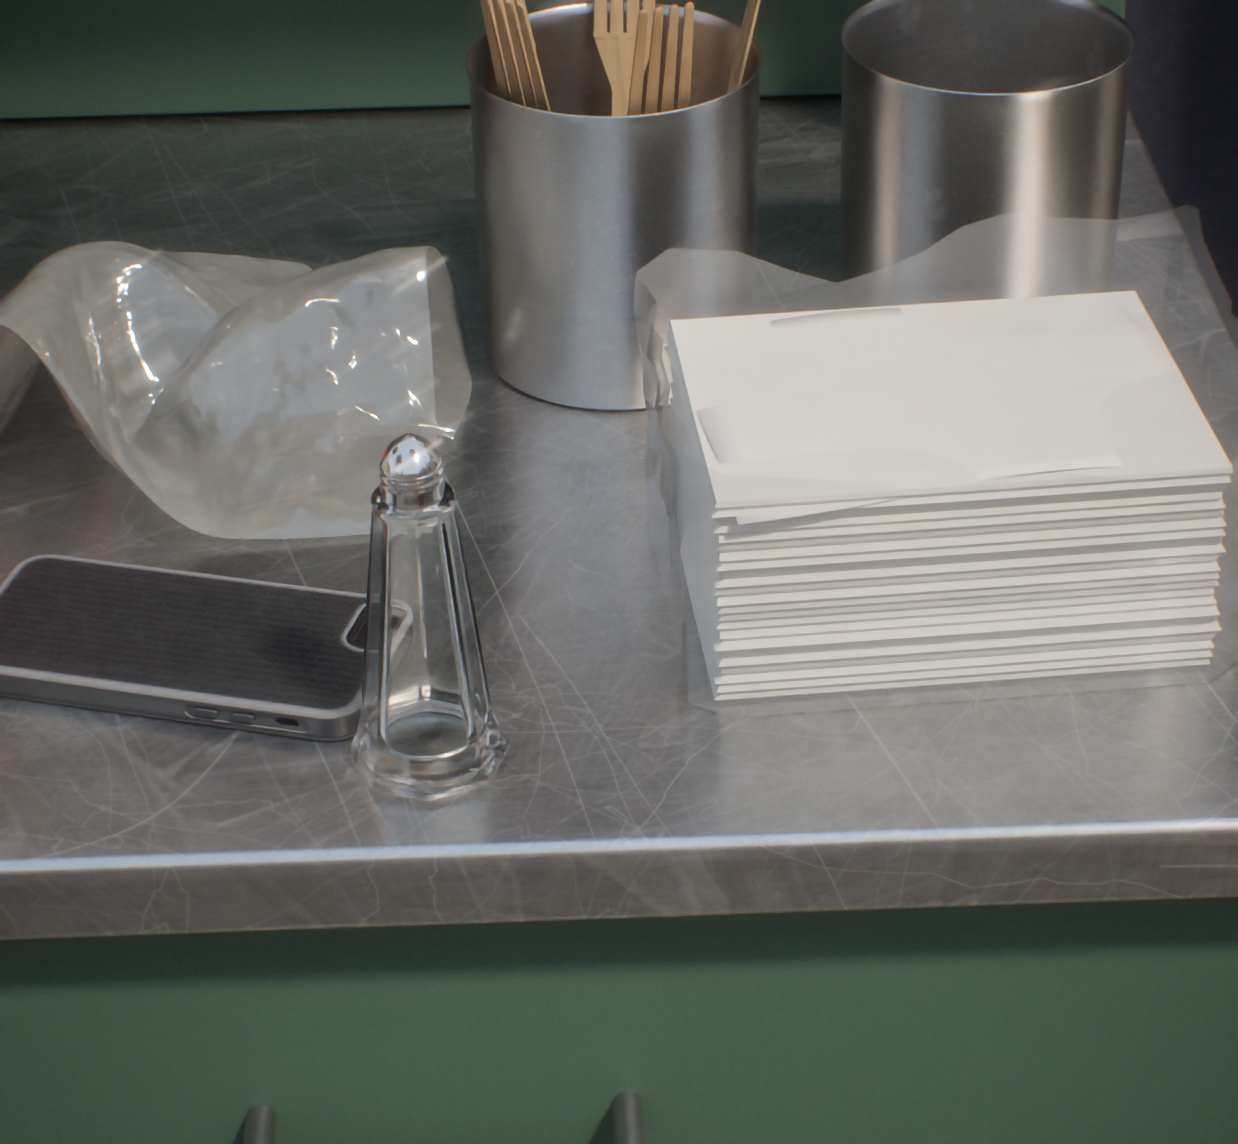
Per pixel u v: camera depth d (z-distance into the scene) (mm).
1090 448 958
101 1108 987
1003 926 960
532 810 928
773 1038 981
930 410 981
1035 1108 1001
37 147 1355
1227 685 979
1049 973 970
